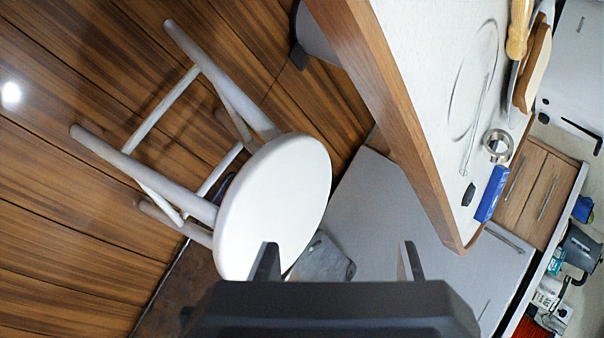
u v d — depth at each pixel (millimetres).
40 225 911
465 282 1534
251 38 1205
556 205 1501
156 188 800
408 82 331
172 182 801
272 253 228
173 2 961
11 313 913
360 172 1823
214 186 1347
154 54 986
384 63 276
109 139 985
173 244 1307
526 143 1613
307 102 1530
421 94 359
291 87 1431
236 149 1106
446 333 152
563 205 1489
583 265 1665
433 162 426
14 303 913
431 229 1641
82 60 843
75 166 935
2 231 827
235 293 171
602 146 694
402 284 171
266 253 227
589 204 1502
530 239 1512
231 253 763
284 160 770
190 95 1127
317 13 256
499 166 728
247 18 1160
